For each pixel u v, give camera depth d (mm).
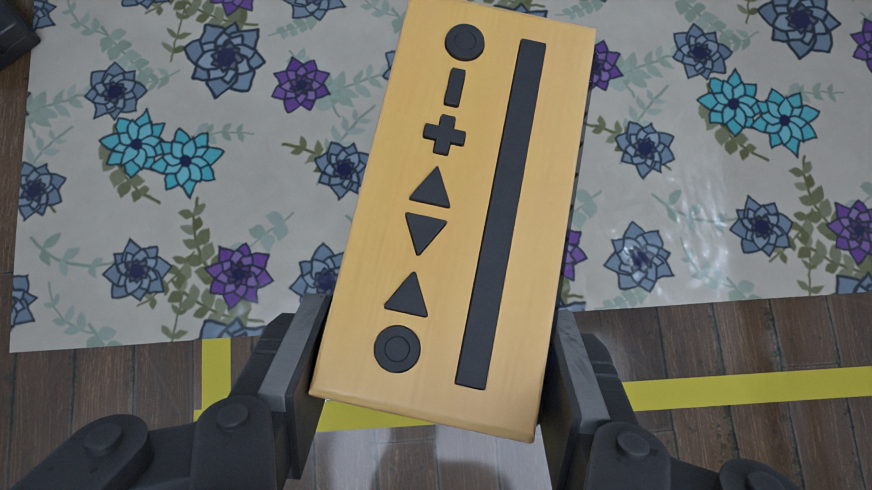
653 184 528
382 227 111
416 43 122
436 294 109
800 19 562
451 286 109
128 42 551
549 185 115
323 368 104
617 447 85
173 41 552
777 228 521
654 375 495
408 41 122
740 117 541
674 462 89
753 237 519
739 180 529
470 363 105
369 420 486
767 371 497
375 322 107
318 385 103
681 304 507
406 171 115
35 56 547
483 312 107
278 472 93
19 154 529
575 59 123
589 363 105
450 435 484
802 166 533
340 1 562
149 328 499
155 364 494
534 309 109
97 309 501
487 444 483
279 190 524
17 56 543
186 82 544
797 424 488
